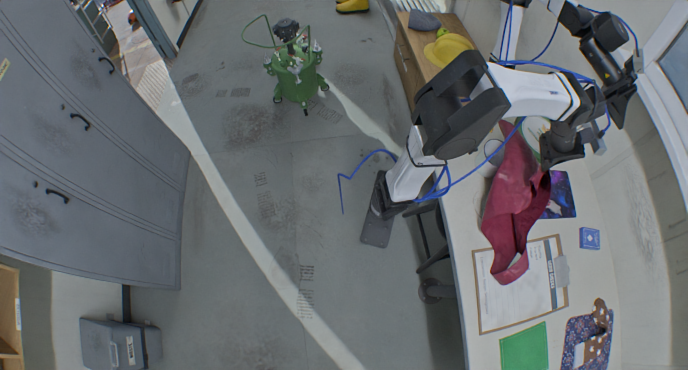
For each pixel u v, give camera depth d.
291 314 1.218
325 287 1.276
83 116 0.694
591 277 0.557
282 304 1.240
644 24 0.338
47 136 0.512
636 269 0.455
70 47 0.574
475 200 0.687
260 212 1.450
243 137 1.659
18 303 0.323
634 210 0.491
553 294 0.551
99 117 0.789
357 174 1.531
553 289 0.558
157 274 1.069
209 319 1.192
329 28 2.101
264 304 1.239
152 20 1.648
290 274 1.306
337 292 1.264
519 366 0.481
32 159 0.444
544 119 0.707
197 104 1.802
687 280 0.243
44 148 0.499
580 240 0.606
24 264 0.517
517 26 0.605
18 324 0.288
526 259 0.536
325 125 1.675
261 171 1.555
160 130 1.268
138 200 1.031
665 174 0.367
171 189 1.339
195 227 1.414
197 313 1.203
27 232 0.393
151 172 1.163
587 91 0.345
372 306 1.229
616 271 0.543
